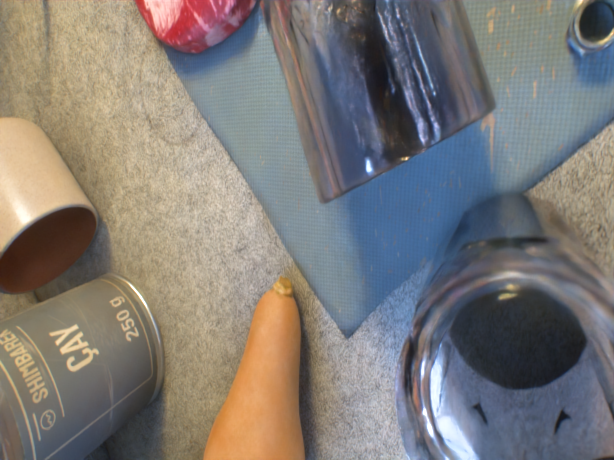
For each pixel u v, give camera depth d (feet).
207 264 0.978
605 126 0.589
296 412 0.828
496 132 0.649
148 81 0.960
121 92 1.005
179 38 0.828
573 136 0.604
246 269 0.928
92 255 1.167
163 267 1.046
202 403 1.070
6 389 0.778
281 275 0.849
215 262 0.965
